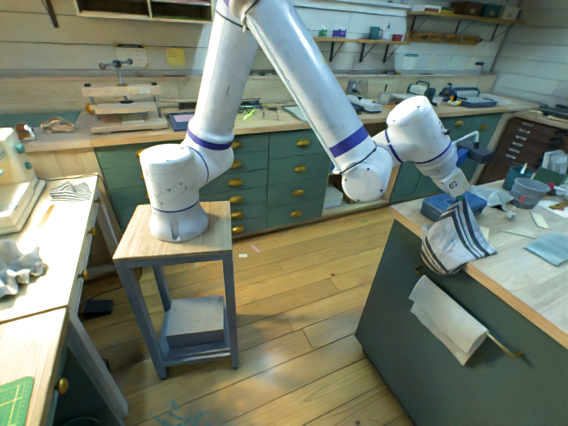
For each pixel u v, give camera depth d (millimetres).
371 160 600
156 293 1691
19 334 669
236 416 1177
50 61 1642
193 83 1918
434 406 1002
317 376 1330
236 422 1159
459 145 743
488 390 798
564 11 2528
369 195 617
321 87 564
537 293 677
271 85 2142
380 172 586
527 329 675
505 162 2704
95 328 1479
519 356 685
